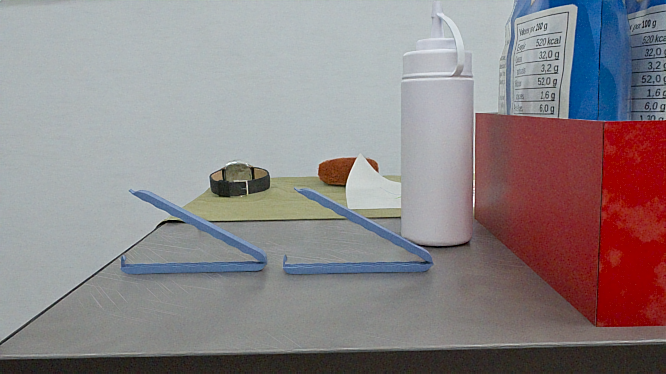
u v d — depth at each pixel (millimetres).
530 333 302
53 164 1148
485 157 551
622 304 306
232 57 1122
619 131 294
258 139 1143
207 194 791
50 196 1156
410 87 477
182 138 1142
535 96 435
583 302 325
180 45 1119
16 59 1121
